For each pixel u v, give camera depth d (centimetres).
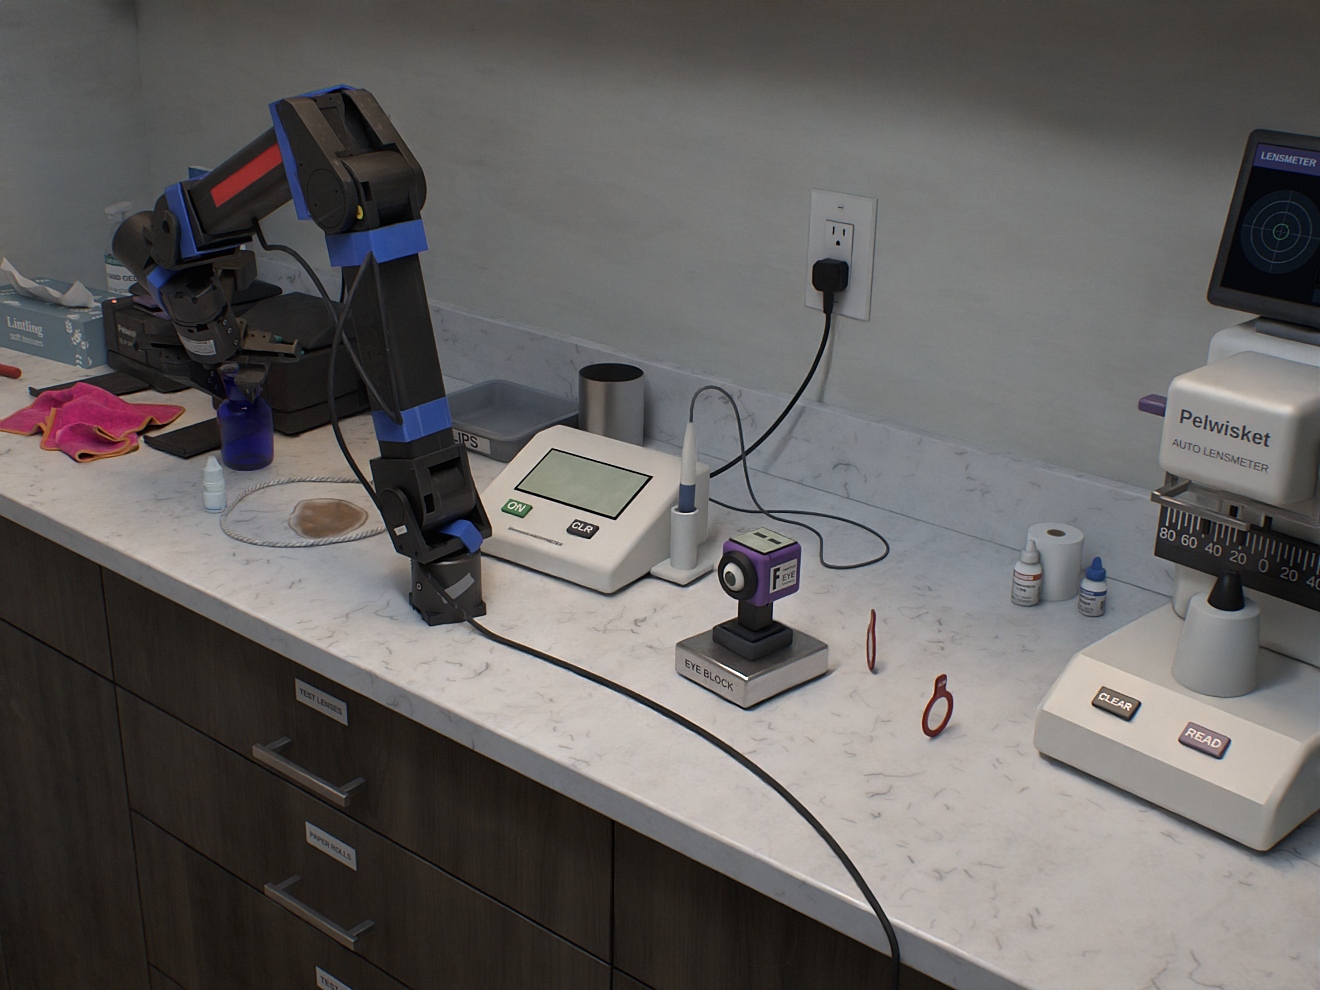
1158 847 112.3
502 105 190.6
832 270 163.4
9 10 218.5
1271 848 112.4
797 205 167.3
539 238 192.7
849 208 162.7
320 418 187.4
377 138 139.7
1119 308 147.5
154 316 197.0
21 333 212.1
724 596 148.3
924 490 164.2
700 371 181.1
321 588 148.4
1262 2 132.1
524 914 133.2
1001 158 151.0
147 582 154.1
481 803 132.7
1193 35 136.4
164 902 174.6
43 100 225.4
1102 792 118.7
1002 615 145.7
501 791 130.5
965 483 160.8
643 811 117.0
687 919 120.2
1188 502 125.0
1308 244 115.2
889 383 166.0
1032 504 156.5
